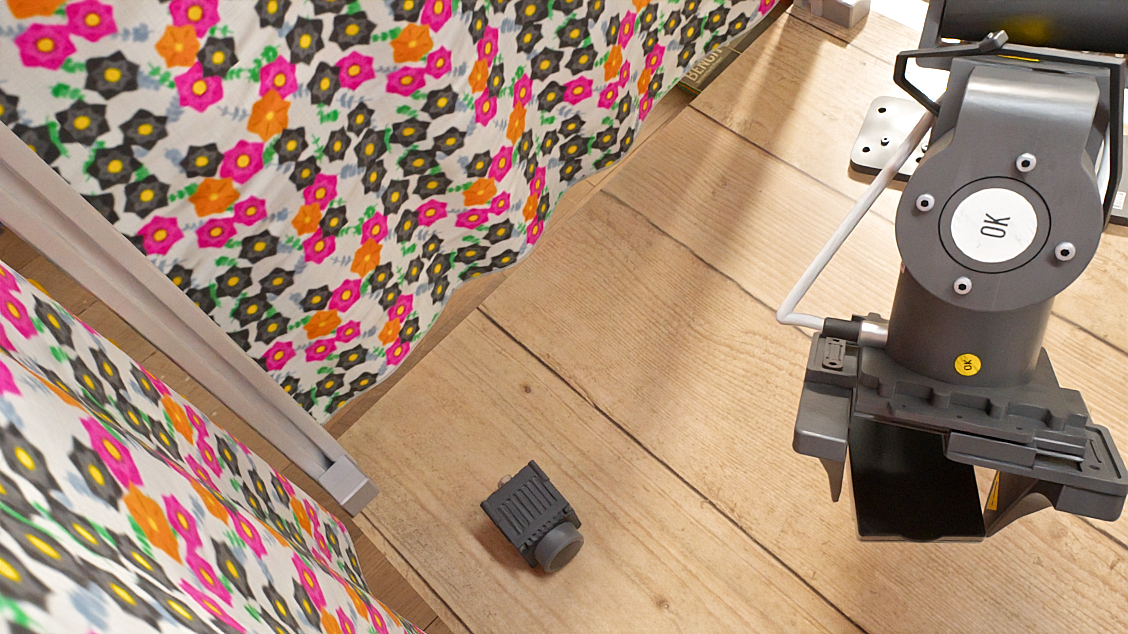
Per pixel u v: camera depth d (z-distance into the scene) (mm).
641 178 834
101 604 207
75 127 504
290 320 683
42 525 230
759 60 870
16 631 166
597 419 733
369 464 753
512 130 729
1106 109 337
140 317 532
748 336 742
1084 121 302
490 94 687
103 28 481
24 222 459
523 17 688
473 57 655
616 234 811
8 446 255
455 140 683
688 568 667
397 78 625
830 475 477
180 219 576
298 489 665
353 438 767
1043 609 616
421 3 594
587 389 747
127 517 296
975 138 314
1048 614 614
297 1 555
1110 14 350
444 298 806
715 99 859
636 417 728
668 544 678
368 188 668
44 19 465
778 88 851
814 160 808
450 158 694
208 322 567
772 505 677
